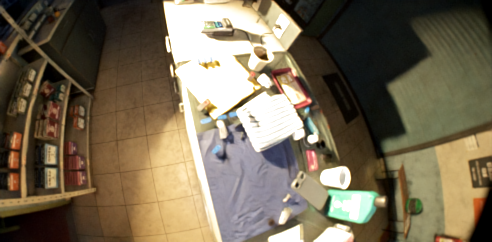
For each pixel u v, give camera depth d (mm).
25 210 477
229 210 360
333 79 1812
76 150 1128
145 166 1232
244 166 419
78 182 919
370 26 1111
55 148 784
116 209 1033
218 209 361
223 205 367
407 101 753
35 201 440
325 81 1773
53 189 675
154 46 1851
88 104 1352
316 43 2189
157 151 1298
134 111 1453
